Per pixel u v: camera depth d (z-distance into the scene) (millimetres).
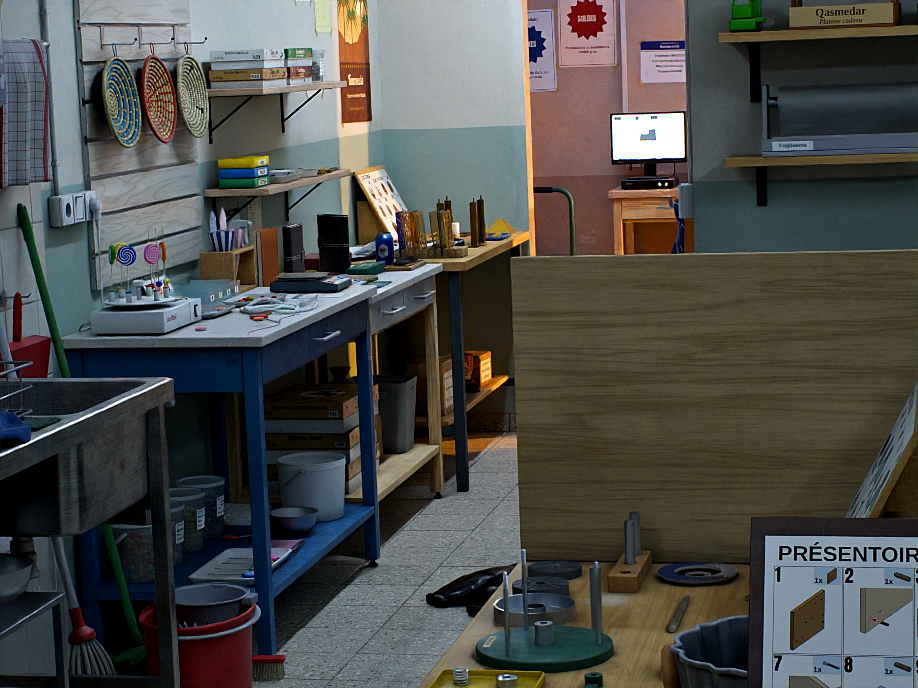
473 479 8358
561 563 3231
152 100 6522
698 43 5074
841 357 3162
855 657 2107
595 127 11333
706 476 3229
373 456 6953
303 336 6216
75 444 4515
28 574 4518
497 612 2955
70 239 5999
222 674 5377
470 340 9342
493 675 2684
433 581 6784
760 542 2166
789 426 3192
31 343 5562
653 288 3207
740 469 3217
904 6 4962
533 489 3289
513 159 9193
